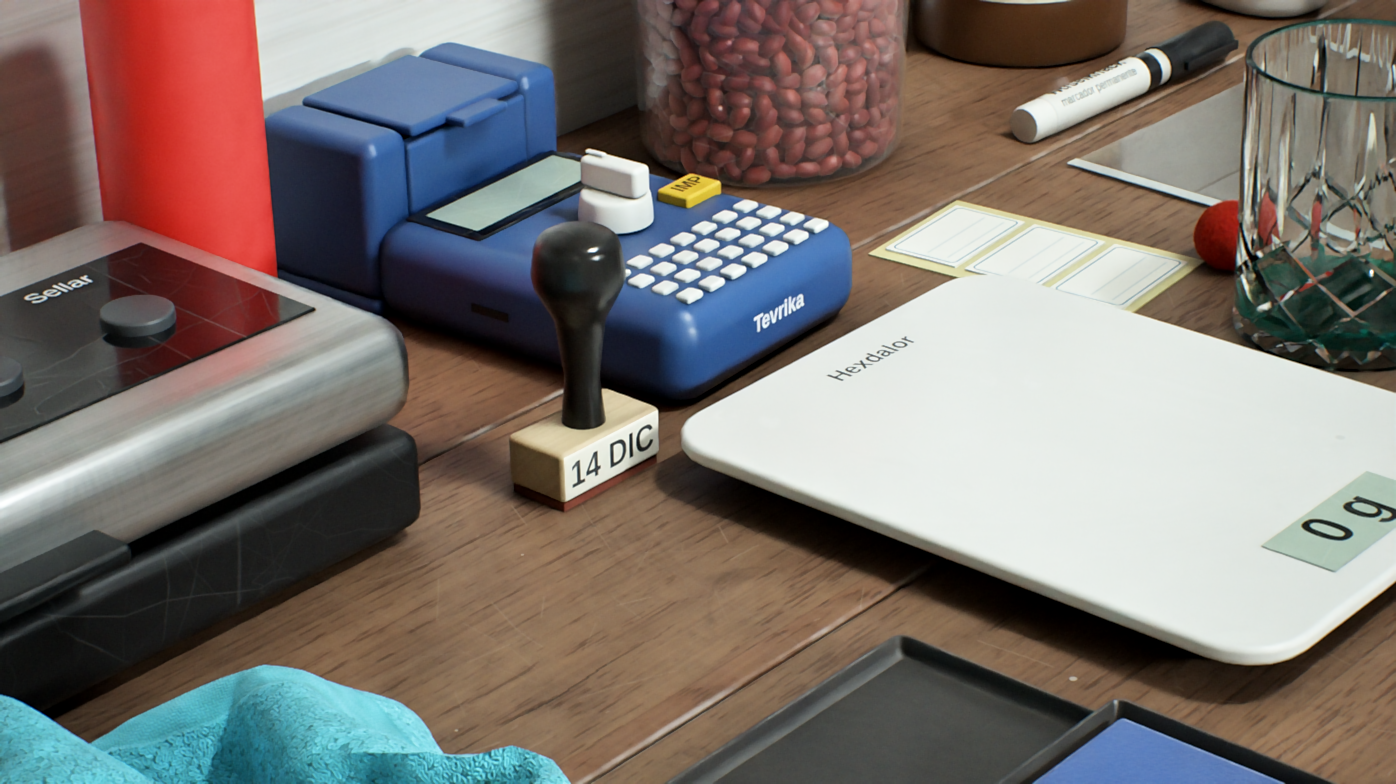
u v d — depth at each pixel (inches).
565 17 47.21
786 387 37.65
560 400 39.05
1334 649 33.04
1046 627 33.58
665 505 36.37
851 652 33.17
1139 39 51.42
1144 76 48.49
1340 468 35.40
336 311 34.60
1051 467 35.55
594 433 36.40
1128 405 37.02
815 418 36.84
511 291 39.58
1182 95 48.90
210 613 33.29
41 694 31.69
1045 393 37.36
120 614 32.24
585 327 35.84
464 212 41.07
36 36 39.38
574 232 35.48
